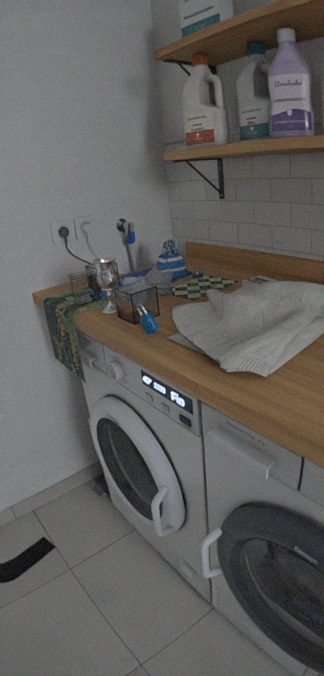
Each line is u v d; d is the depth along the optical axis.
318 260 1.082
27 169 1.140
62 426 1.494
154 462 0.904
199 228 1.444
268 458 0.603
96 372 1.116
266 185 1.135
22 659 0.901
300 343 0.692
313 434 0.485
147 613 1.057
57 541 1.345
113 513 1.467
